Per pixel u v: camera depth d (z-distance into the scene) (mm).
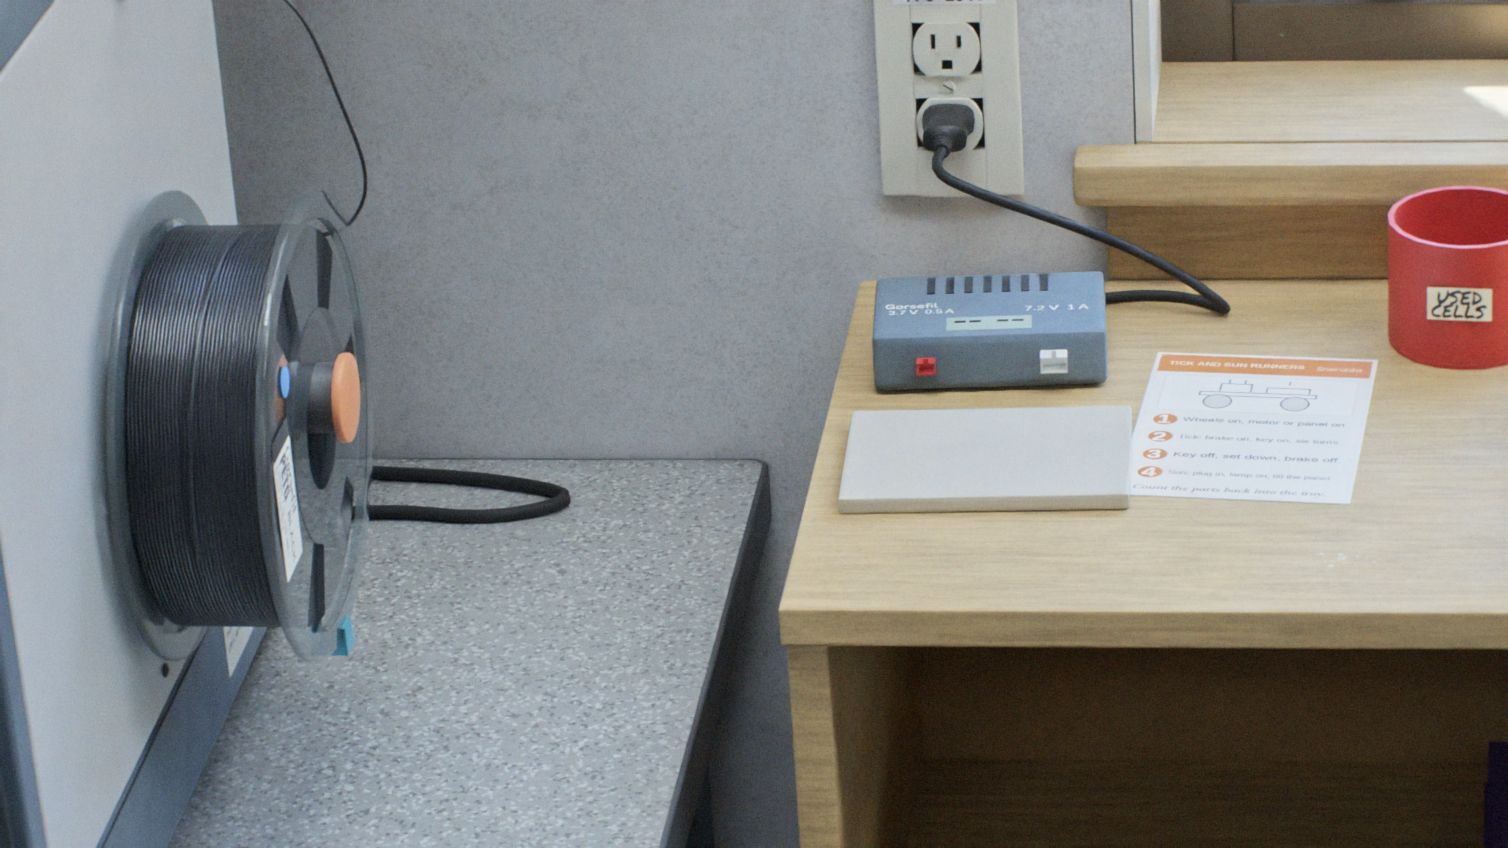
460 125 2191
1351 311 2120
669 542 2166
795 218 2189
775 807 2337
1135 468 1982
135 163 1856
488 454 2268
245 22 2182
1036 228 2174
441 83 2182
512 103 2182
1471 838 2193
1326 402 2030
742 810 2340
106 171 1813
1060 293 2086
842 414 2052
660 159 2185
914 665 2255
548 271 2219
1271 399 2036
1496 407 2016
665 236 2202
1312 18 2219
